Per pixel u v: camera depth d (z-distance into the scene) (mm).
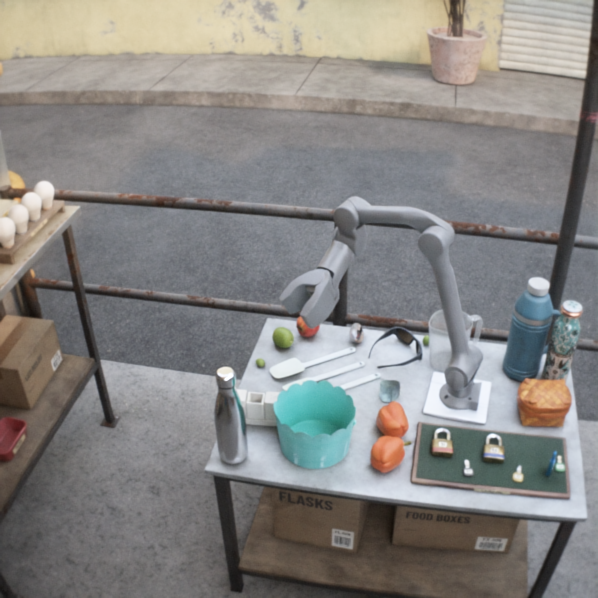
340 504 1789
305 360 1952
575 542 2045
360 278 3320
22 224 1831
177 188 4158
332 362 1943
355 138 4773
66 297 3222
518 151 4611
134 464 2368
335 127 4951
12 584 1931
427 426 1713
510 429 1712
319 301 1636
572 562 1982
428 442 1668
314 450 1579
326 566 1868
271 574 1857
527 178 4250
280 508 1864
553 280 1970
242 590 1955
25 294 2573
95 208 3972
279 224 3764
